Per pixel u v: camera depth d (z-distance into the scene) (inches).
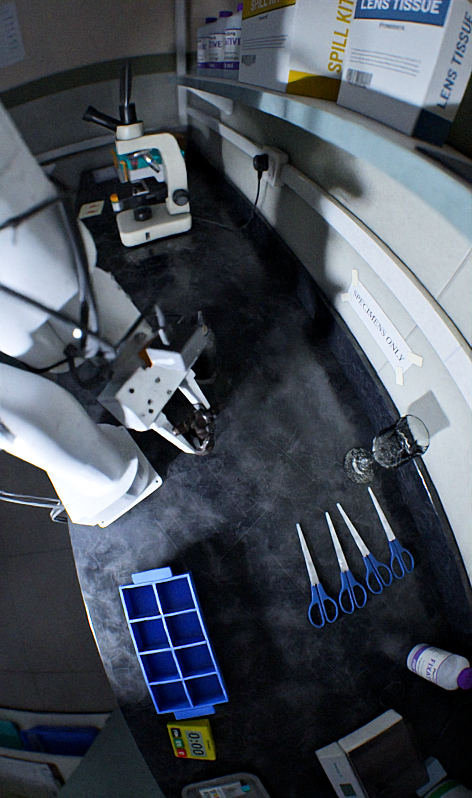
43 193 5.20
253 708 10.44
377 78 5.70
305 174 19.13
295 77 7.97
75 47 22.96
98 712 27.13
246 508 16.87
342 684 11.00
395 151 4.68
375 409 18.93
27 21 15.12
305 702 10.53
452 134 7.25
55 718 22.90
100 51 25.26
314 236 21.34
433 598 13.36
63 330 9.85
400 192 11.79
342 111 6.81
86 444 10.53
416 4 2.47
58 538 43.04
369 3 3.58
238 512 16.74
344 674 11.36
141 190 25.23
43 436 8.04
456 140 7.25
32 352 8.50
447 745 6.47
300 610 13.74
